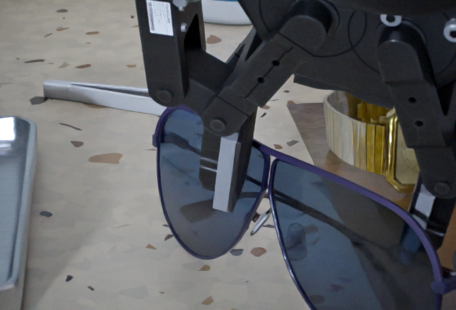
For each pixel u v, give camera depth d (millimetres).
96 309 477
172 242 521
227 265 506
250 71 400
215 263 507
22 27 738
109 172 576
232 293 488
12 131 585
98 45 714
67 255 511
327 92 660
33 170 548
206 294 487
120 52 705
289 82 671
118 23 746
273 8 389
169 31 405
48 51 706
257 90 405
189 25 417
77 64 689
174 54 412
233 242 482
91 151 595
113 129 617
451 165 410
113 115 631
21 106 639
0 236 516
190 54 430
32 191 539
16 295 460
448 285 422
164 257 511
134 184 566
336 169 579
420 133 398
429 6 345
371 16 380
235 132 435
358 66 395
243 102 417
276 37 385
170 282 494
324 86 406
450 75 388
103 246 518
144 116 631
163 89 422
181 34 410
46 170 577
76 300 482
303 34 381
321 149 597
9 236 515
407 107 392
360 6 345
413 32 376
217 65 432
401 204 550
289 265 462
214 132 430
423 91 386
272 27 394
